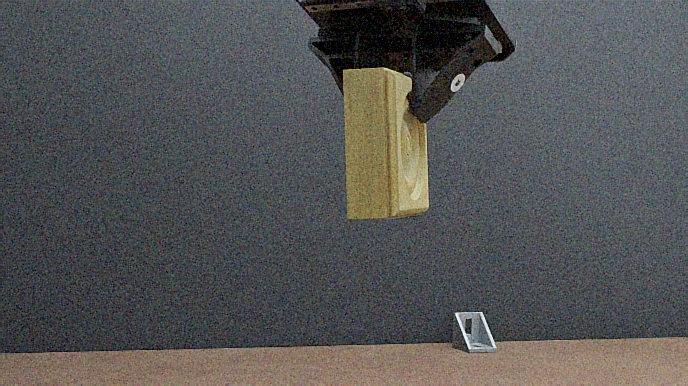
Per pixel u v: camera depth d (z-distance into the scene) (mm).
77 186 1317
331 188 1416
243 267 1384
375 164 687
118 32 1324
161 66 1342
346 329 1430
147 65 1337
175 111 1349
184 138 1354
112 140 1327
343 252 1425
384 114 685
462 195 1474
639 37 1548
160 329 1355
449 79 728
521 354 1410
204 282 1369
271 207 1392
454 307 1477
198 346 1370
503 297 1499
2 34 1283
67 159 1312
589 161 1531
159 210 1348
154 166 1344
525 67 1495
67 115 1310
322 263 1416
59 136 1308
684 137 1578
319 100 1406
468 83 1470
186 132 1355
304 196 1405
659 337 1579
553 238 1519
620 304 1556
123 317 1340
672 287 1582
